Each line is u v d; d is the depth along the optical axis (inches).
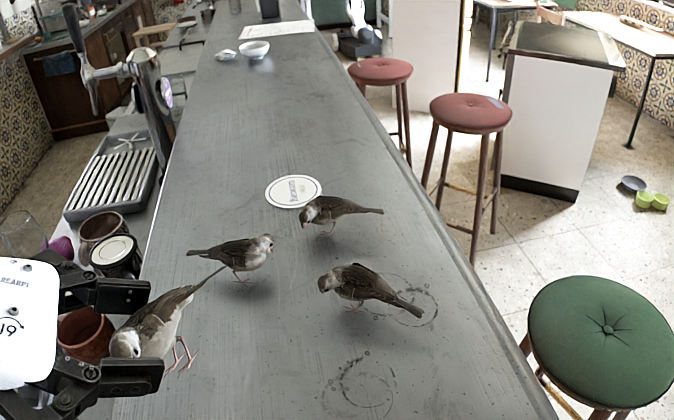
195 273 22.08
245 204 26.84
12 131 115.24
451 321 18.15
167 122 38.94
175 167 31.57
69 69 125.63
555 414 13.97
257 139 34.05
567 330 30.38
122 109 137.29
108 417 22.28
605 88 71.79
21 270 9.70
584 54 73.24
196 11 126.78
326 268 21.63
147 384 9.34
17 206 107.65
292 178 28.65
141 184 41.25
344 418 14.98
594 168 98.53
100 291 11.05
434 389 15.56
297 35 60.47
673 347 27.53
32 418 7.27
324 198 22.98
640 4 114.09
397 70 81.03
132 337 10.30
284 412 15.38
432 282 20.16
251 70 48.79
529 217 85.93
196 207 27.04
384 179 27.79
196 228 25.24
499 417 14.21
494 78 151.94
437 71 122.19
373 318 18.76
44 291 9.56
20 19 122.42
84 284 10.84
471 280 19.88
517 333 63.22
